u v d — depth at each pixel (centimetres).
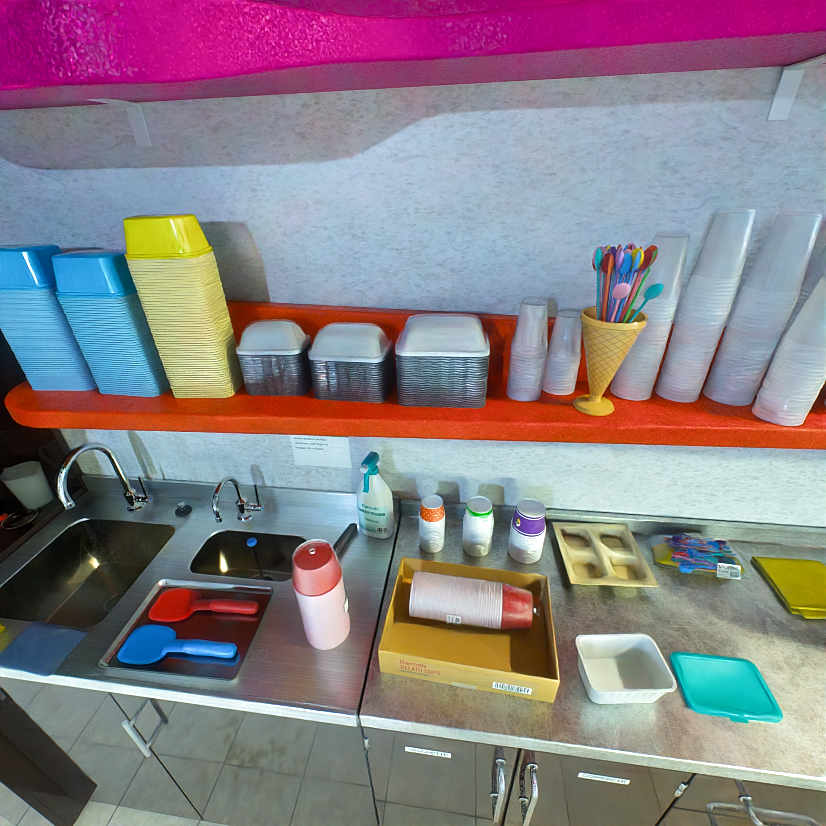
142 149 85.1
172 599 100.2
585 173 77.3
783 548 109.8
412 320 82.3
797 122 69.9
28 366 93.5
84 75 45.9
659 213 79.0
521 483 115.1
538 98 72.7
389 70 60.7
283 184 85.0
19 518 124.4
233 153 83.3
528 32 52.4
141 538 127.7
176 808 127.6
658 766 73.4
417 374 81.3
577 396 86.8
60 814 133.5
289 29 49.7
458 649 88.6
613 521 114.6
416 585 91.4
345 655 88.6
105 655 88.3
